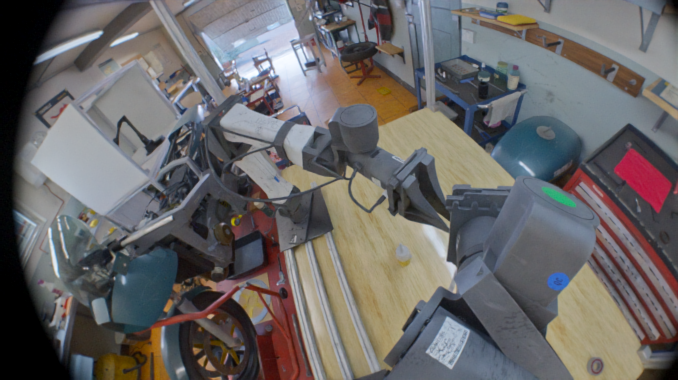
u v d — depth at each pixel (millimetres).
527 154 805
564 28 623
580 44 588
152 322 465
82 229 1180
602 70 469
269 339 1040
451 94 1086
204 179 1044
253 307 1204
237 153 424
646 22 295
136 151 1849
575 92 734
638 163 442
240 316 1005
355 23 3190
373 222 678
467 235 189
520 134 854
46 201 898
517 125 901
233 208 1321
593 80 618
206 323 699
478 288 97
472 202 205
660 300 271
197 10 3637
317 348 477
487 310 90
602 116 645
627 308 390
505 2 807
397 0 1713
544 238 77
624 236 383
